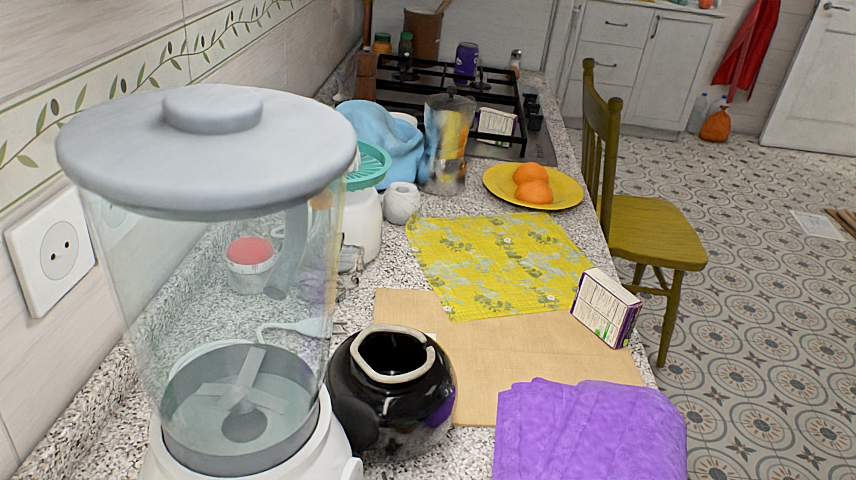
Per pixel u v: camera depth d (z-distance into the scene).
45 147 0.467
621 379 0.713
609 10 3.748
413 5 1.868
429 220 1.002
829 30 3.879
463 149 1.067
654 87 3.993
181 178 0.257
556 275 0.898
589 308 0.778
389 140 1.021
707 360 2.164
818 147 4.313
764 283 2.673
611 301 0.742
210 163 0.271
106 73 0.536
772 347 2.272
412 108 1.361
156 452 0.392
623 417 0.618
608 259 0.959
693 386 2.037
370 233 0.835
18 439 0.478
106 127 0.293
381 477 0.566
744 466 1.759
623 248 1.889
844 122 4.215
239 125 0.293
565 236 1.005
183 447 0.377
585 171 1.990
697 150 4.095
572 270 0.916
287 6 1.059
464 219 1.019
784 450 1.830
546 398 0.643
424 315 0.778
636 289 1.984
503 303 0.817
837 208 3.496
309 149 0.297
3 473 0.465
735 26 4.129
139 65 0.591
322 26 1.345
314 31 1.278
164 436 0.395
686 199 3.369
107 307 0.589
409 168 1.088
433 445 0.567
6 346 0.451
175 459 0.392
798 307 2.533
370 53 1.240
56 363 0.517
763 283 2.673
